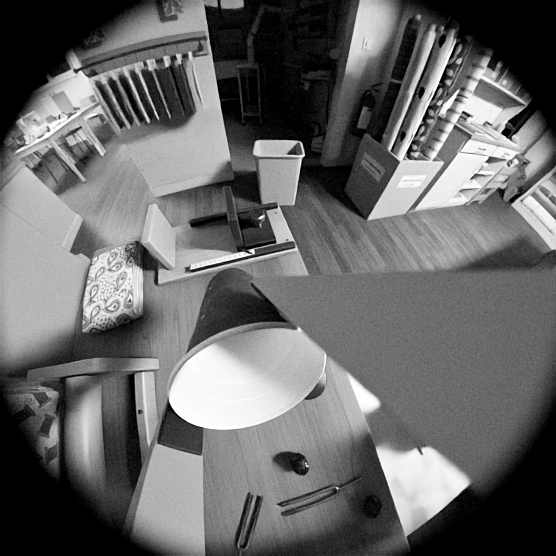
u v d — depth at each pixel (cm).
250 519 15.6
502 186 220.4
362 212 156.7
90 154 241.1
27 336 19.5
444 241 147.1
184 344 27.2
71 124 159.2
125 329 27.6
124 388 22.9
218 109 119.1
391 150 117.3
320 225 148.9
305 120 276.2
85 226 147.2
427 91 69.2
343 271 127.0
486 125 117.1
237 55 269.0
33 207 96.6
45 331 23.1
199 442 6.5
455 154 103.4
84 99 184.6
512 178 183.1
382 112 103.3
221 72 258.1
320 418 22.6
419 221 158.5
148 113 94.5
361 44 94.9
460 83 77.6
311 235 143.0
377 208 142.1
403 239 145.1
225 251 34.7
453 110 81.6
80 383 14.3
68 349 27.0
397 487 22.3
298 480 18.4
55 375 14.5
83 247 133.6
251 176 183.4
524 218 185.8
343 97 132.1
